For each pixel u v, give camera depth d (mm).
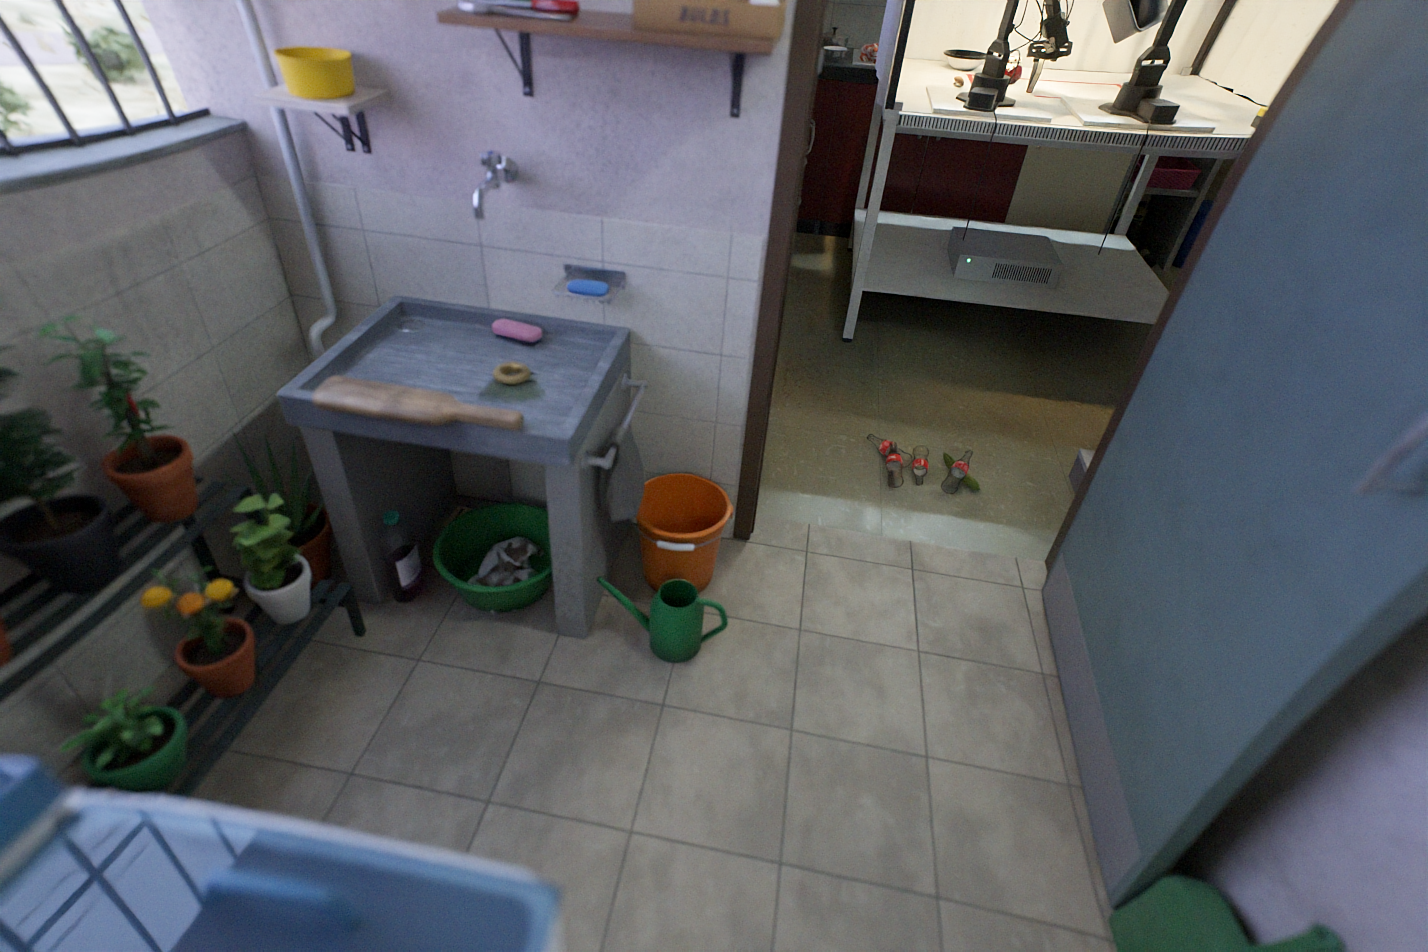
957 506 2418
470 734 1684
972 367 3153
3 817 680
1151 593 1494
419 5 1550
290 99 1538
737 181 1636
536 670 1827
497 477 2259
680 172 1646
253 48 1616
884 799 1614
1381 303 1063
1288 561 1120
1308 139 1301
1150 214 4374
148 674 1739
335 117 1616
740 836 1534
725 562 2152
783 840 1533
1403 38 1197
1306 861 1199
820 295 3651
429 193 1780
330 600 1755
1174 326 1599
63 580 1366
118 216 1510
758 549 2202
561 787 1597
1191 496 1409
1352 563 1012
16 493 1279
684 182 1657
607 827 1535
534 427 1513
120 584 1627
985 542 2288
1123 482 1709
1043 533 2336
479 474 2265
